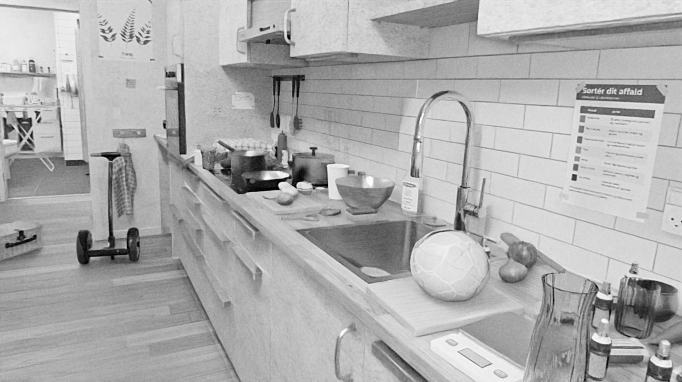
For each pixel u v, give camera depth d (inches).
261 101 121.04
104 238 156.64
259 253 63.74
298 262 48.50
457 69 59.49
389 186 71.27
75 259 138.53
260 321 65.39
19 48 314.25
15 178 247.27
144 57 151.71
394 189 73.92
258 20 88.71
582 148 44.73
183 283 125.20
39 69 322.06
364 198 65.90
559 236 47.68
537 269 46.99
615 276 42.60
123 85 150.53
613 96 41.68
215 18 111.66
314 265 45.73
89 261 136.05
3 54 310.74
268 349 62.93
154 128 157.56
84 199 209.30
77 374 84.07
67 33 275.03
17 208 190.17
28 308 107.48
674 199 36.84
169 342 96.17
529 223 50.96
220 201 76.61
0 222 170.71
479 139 56.86
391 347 33.52
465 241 36.49
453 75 60.22
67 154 287.78
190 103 112.93
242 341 75.03
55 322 101.86
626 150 40.96
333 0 59.46
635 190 40.47
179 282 125.72
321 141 96.64
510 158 52.76
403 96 70.22
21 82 318.67
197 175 94.82
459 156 60.20
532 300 39.70
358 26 58.75
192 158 104.47
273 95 118.27
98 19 143.50
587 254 44.99
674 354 31.79
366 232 60.69
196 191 102.20
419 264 36.56
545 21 32.05
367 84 79.15
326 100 93.39
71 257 139.95
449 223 62.45
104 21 144.36
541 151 48.99
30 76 320.42
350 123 85.25
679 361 30.93
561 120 46.63
